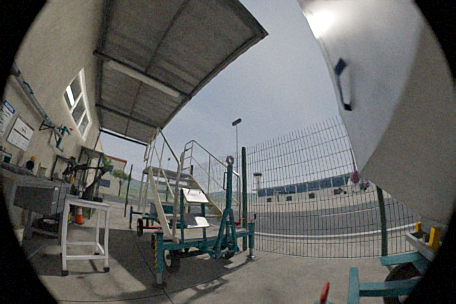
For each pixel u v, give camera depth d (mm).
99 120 3655
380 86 166
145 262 1254
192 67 2297
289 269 1251
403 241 795
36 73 483
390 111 160
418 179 198
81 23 765
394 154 239
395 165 274
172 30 1581
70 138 1761
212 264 1530
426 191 185
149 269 1112
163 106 3307
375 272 609
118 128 4254
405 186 304
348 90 435
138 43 1677
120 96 2814
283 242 2412
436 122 73
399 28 56
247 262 1606
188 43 1824
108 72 2090
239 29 1632
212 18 1472
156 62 2091
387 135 212
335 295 576
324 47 466
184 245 1136
